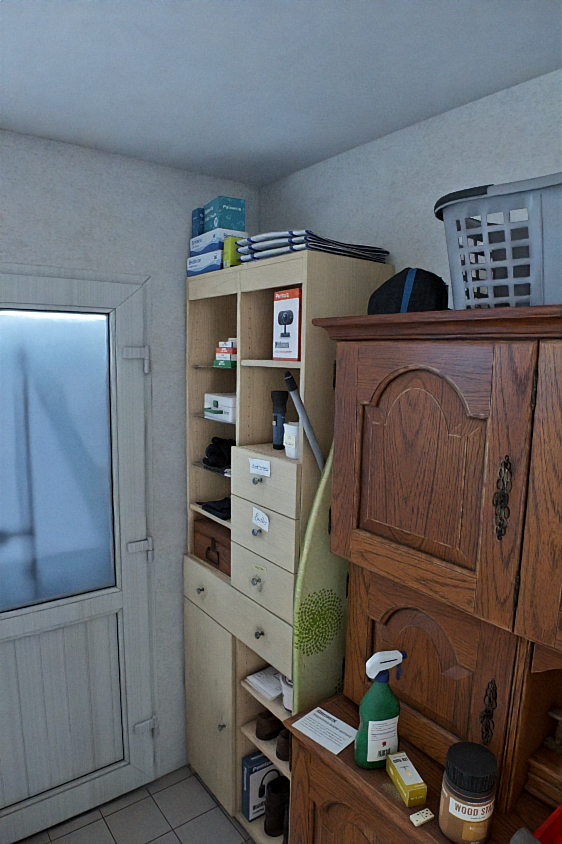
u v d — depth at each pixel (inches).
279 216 81.13
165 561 82.39
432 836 39.41
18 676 70.35
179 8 39.43
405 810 41.97
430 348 42.08
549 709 43.98
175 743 87.27
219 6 39.19
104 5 38.90
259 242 61.76
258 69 48.63
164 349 78.29
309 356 56.91
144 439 77.01
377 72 48.63
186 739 86.04
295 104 55.74
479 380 38.75
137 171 72.61
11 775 70.97
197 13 40.08
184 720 87.87
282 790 74.43
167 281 77.31
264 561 63.79
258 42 44.11
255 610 66.14
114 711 79.72
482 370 38.49
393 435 45.89
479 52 44.41
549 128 47.55
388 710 46.04
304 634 56.92
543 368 34.80
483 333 38.40
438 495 42.46
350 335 49.41
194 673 81.62
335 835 48.80
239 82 51.15
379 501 47.69
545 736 44.48
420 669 47.93
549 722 44.57
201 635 78.71
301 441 57.90
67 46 44.48
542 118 47.97
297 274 56.69
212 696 77.27
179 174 76.40
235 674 72.63
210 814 78.89
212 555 76.84
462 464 40.47
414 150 60.09
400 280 48.05
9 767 70.70
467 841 38.11
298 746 52.61
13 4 38.35
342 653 60.82
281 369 70.91
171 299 78.03
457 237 41.13
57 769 75.03
